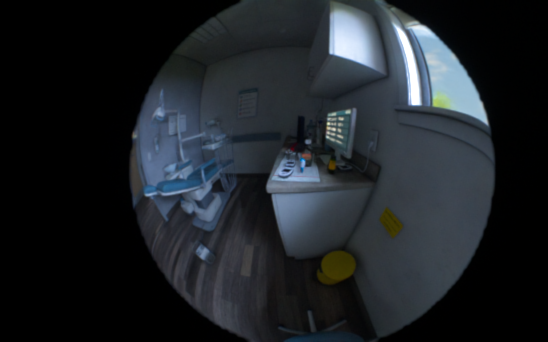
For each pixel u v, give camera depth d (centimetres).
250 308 22.1
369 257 48.3
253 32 52.3
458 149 9.7
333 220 62.1
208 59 62.7
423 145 24.6
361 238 62.2
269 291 45.3
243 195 167.2
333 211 58.5
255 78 143.5
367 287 37.1
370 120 56.2
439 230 13.7
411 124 27.8
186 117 96.1
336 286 55.4
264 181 219.1
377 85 41.9
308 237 66.4
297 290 51.3
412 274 15.3
